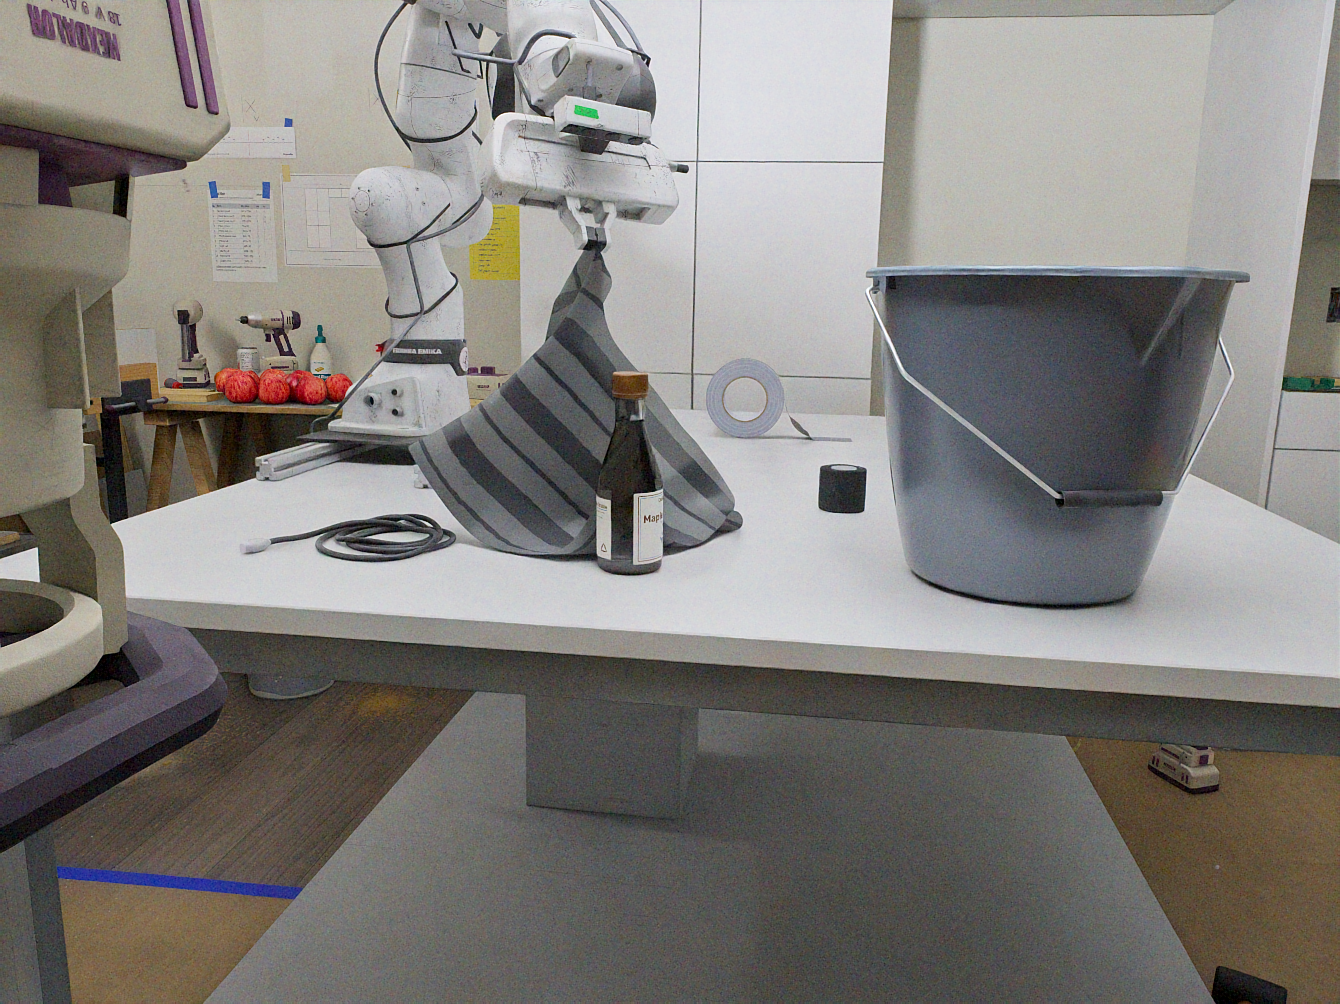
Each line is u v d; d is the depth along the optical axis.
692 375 2.468
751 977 1.255
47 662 0.348
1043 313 0.751
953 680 0.736
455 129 1.455
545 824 1.608
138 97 0.324
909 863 1.517
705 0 2.277
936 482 0.841
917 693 0.752
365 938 1.316
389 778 2.240
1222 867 1.948
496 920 1.359
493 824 1.605
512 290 3.094
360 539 0.977
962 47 2.808
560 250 2.426
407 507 1.178
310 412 2.624
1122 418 0.769
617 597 0.843
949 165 2.872
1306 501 2.331
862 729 1.987
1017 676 0.728
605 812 1.648
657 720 1.602
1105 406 0.764
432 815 1.629
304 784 2.205
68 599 0.399
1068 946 1.328
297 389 2.673
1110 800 2.202
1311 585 0.921
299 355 3.218
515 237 3.060
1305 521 2.340
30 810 0.305
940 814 1.664
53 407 0.344
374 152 3.063
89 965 1.604
